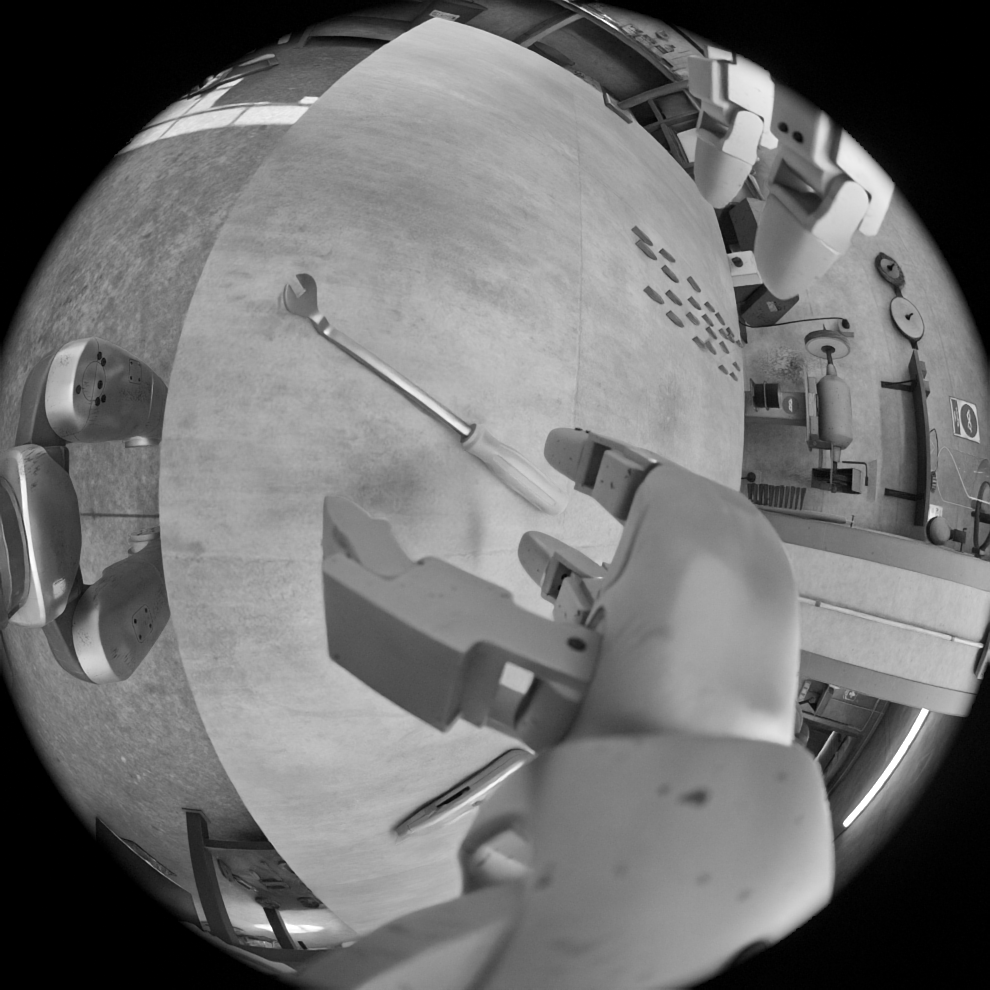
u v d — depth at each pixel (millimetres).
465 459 206
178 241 433
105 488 475
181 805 530
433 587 67
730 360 457
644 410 306
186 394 112
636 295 284
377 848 203
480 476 213
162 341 518
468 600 65
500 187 182
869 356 622
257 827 738
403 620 56
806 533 468
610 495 119
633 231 273
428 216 161
